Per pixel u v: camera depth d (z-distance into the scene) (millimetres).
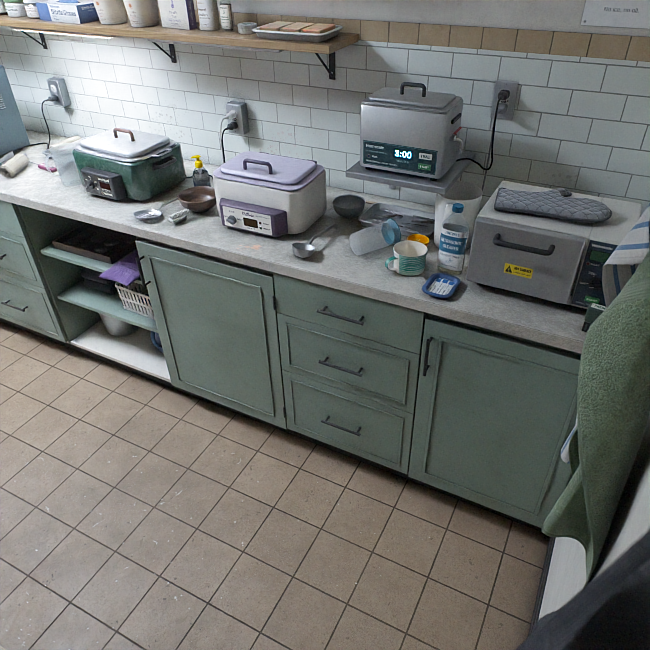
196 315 2128
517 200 1520
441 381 1732
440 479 1984
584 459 837
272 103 2162
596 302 1484
